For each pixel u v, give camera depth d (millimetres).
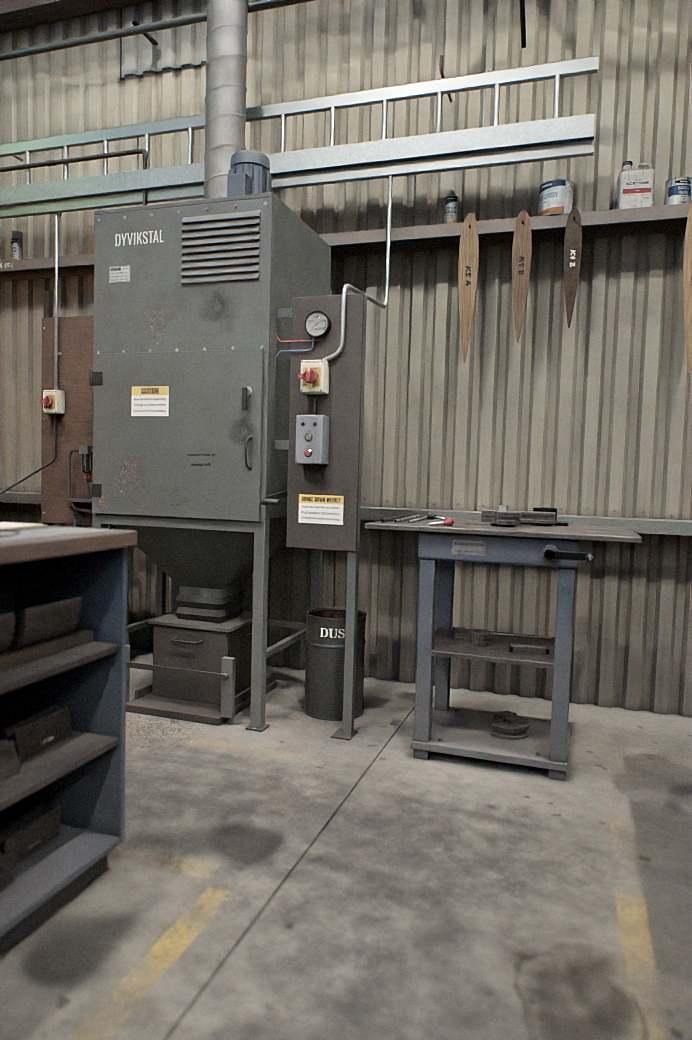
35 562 2035
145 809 2368
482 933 1771
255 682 3119
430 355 3802
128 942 1699
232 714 3173
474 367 3731
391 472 3879
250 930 1757
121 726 1971
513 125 3299
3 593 1898
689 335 3191
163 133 3914
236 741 2990
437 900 1904
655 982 1614
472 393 3741
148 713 3278
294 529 3089
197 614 3443
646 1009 1531
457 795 2539
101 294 3267
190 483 3146
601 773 2768
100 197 4051
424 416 3829
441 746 2819
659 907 1901
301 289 3329
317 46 3897
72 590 1999
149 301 3190
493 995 1559
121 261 3225
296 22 3929
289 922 1793
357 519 3009
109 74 4308
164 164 4220
